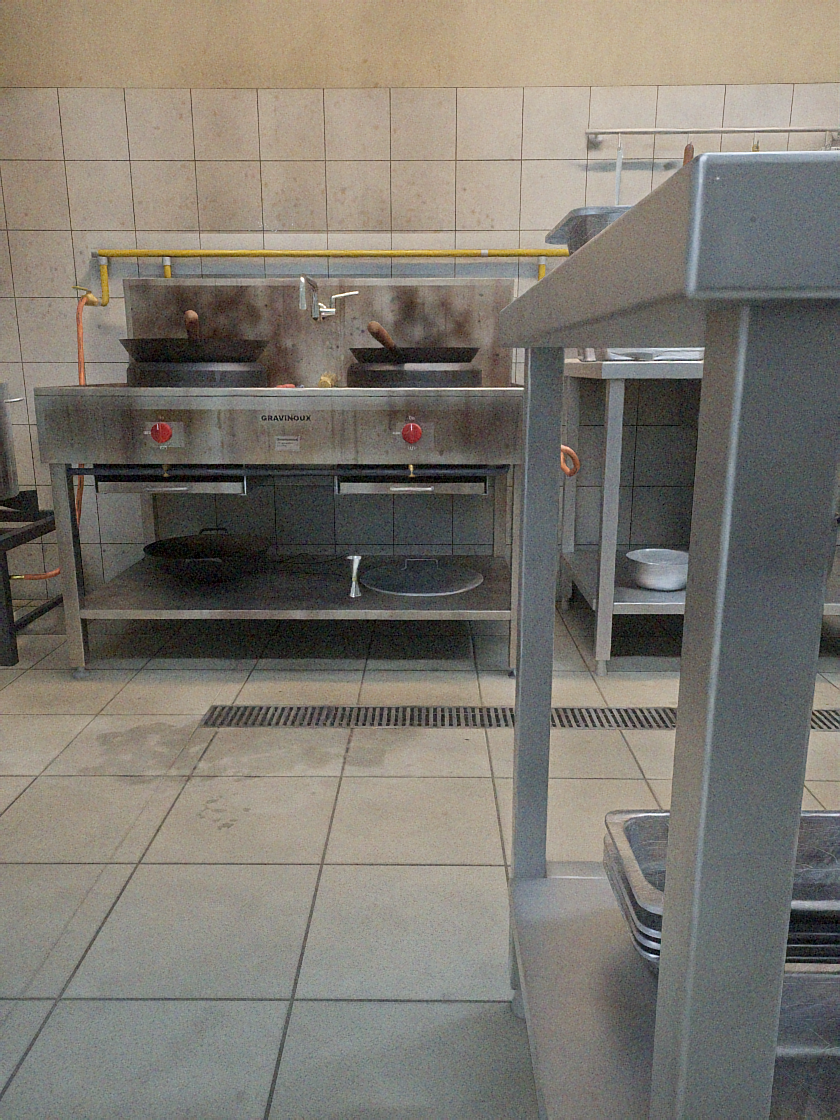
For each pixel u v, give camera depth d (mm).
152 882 1333
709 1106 341
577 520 2842
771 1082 339
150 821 1509
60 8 2513
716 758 307
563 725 1924
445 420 2014
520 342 712
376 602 2221
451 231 2637
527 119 2562
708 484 302
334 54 2529
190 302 2605
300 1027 1042
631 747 1798
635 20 2497
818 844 925
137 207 2635
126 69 2547
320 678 2195
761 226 241
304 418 2018
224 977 1127
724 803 311
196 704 2028
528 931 909
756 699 301
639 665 2289
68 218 2646
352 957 1163
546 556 914
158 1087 958
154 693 2097
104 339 2728
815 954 781
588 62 2524
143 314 2615
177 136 2587
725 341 286
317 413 2015
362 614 2152
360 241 2648
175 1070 981
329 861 1387
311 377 2651
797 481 283
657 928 778
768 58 2516
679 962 338
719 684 300
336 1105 934
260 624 2653
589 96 2545
